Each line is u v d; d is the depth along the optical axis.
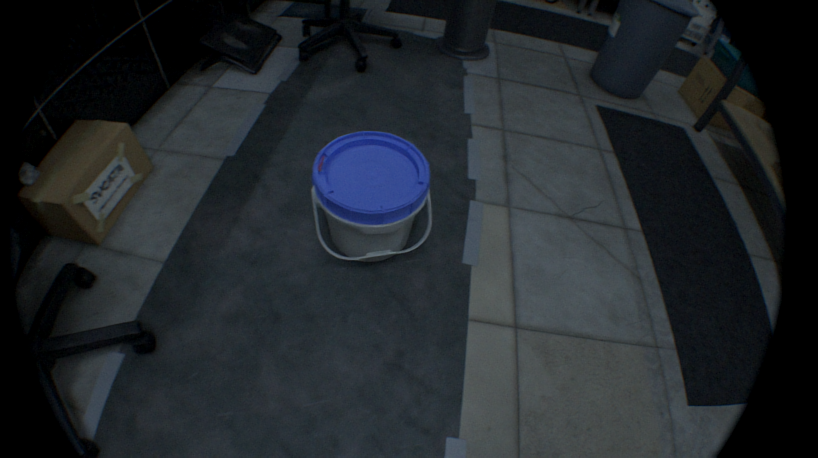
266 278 0.953
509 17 2.269
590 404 0.818
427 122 1.441
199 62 1.609
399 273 0.999
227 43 1.518
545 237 1.128
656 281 1.060
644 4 1.387
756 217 1.314
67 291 0.786
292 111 1.411
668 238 1.173
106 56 1.066
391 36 1.755
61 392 0.700
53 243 0.944
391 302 0.943
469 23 1.685
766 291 1.072
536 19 2.310
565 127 1.521
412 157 0.921
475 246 1.080
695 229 1.216
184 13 1.420
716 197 1.349
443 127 1.430
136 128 1.286
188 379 0.774
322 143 1.307
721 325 0.973
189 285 0.917
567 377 0.857
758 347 0.927
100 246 0.959
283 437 0.725
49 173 0.851
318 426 0.747
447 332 0.906
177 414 0.725
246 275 0.953
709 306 1.013
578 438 0.768
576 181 1.308
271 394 0.777
